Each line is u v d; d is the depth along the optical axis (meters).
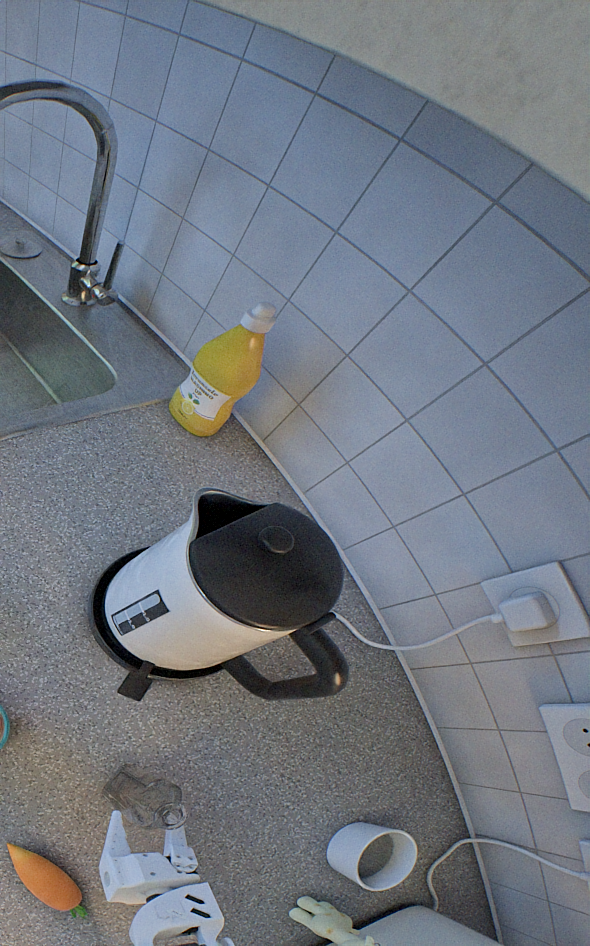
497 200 0.164
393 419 0.366
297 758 0.505
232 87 0.225
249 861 0.488
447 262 0.222
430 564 0.419
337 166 0.226
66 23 0.263
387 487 0.421
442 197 0.189
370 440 0.406
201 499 0.332
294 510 0.318
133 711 0.513
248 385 0.442
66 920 0.478
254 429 0.556
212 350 0.428
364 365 0.355
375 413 0.380
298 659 0.522
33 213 0.611
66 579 0.534
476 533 0.350
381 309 0.298
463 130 0.145
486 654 0.396
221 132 0.271
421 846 0.487
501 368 0.245
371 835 0.437
